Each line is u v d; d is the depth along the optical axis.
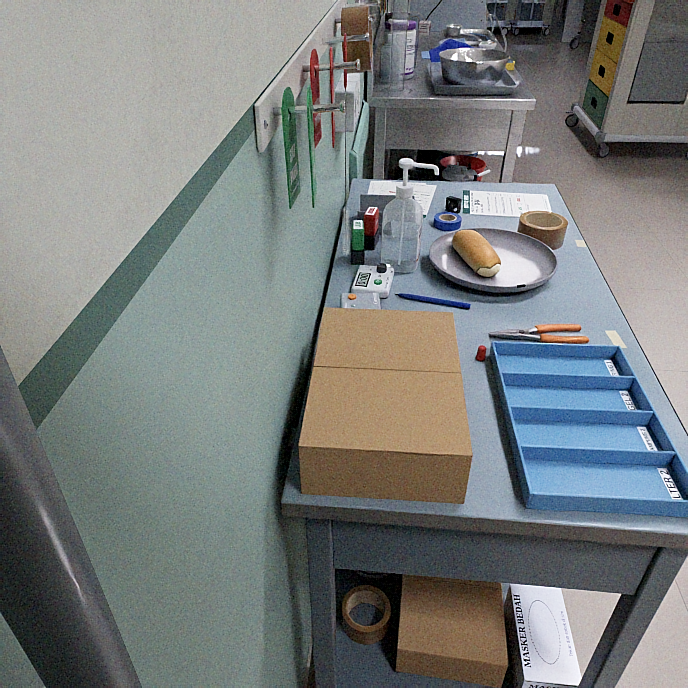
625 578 0.792
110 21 0.275
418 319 0.900
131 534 0.328
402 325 0.887
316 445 0.687
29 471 0.141
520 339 1.003
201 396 0.437
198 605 0.460
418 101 2.108
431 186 1.557
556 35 7.911
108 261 0.284
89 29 0.258
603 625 1.430
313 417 0.725
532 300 1.103
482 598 1.189
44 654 0.173
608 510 0.710
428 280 1.164
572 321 1.047
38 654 0.173
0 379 0.129
